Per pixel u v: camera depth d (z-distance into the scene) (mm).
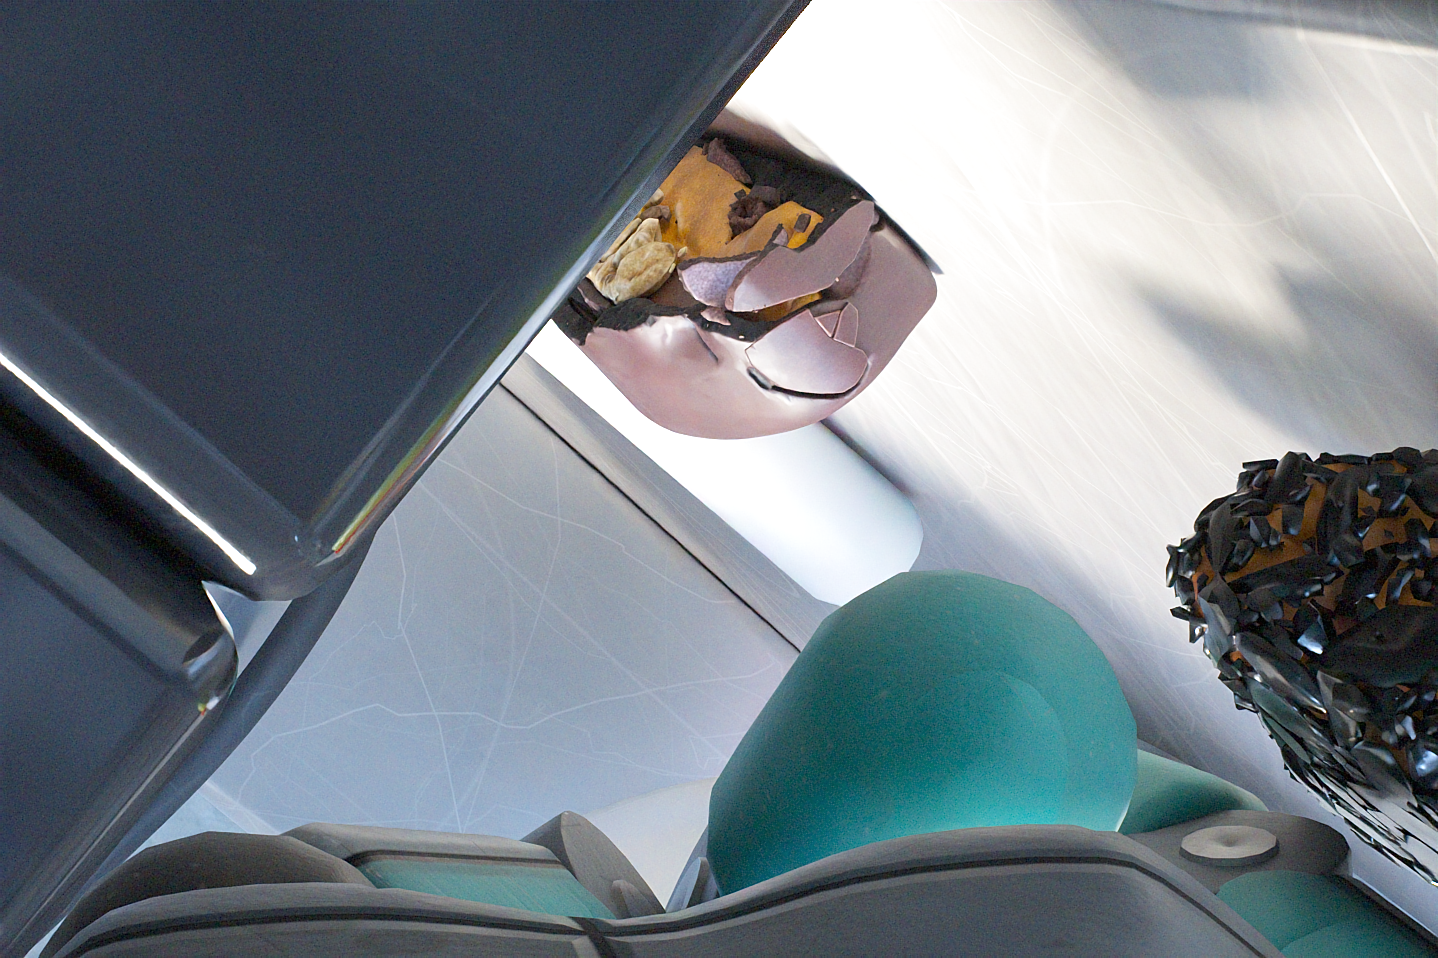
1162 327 313
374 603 616
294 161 123
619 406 443
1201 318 303
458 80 124
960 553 465
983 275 340
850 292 344
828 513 446
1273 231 271
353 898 186
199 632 125
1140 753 299
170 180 121
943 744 229
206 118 121
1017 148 298
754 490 445
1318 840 284
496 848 229
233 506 124
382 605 616
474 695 624
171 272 122
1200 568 275
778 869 237
